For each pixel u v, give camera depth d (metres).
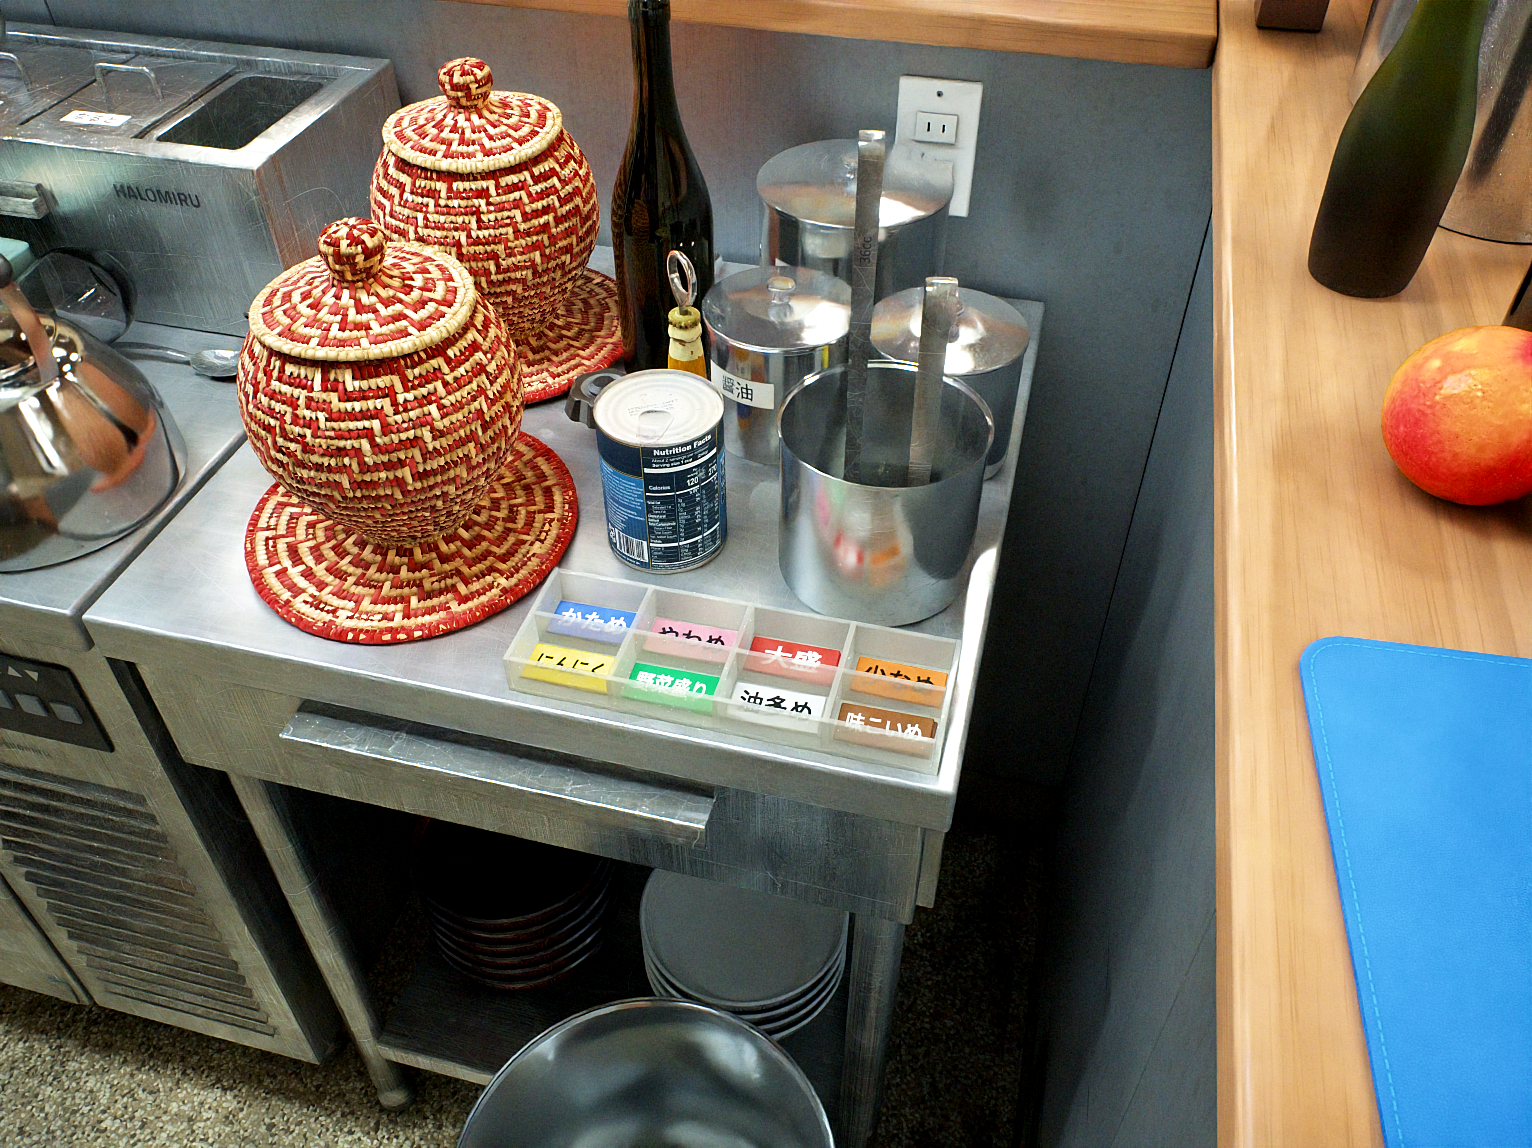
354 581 0.858
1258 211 0.740
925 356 0.691
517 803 0.819
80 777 1.025
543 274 0.984
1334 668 0.466
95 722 0.954
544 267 0.980
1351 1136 0.343
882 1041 1.022
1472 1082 0.350
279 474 0.790
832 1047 1.280
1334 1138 0.342
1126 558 1.285
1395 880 0.399
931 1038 1.465
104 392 0.884
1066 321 1.166
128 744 0.968
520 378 0.836
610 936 1.375
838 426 0.883
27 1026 1.481
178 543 0.904
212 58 1.164
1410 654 0.471
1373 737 0.442
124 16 1.207
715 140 1.136
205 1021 1.321
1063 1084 1.031
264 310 0.773
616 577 0.876
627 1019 1.030
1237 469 0.560
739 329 0.908
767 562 0.887
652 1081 1.110
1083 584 1.372
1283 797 0.427
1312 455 0.567
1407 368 0.526
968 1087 1.422
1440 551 0.519
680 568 0.876
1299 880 0.403
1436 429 0.507
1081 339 1.175
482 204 0.937
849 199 0.977
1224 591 0.512
